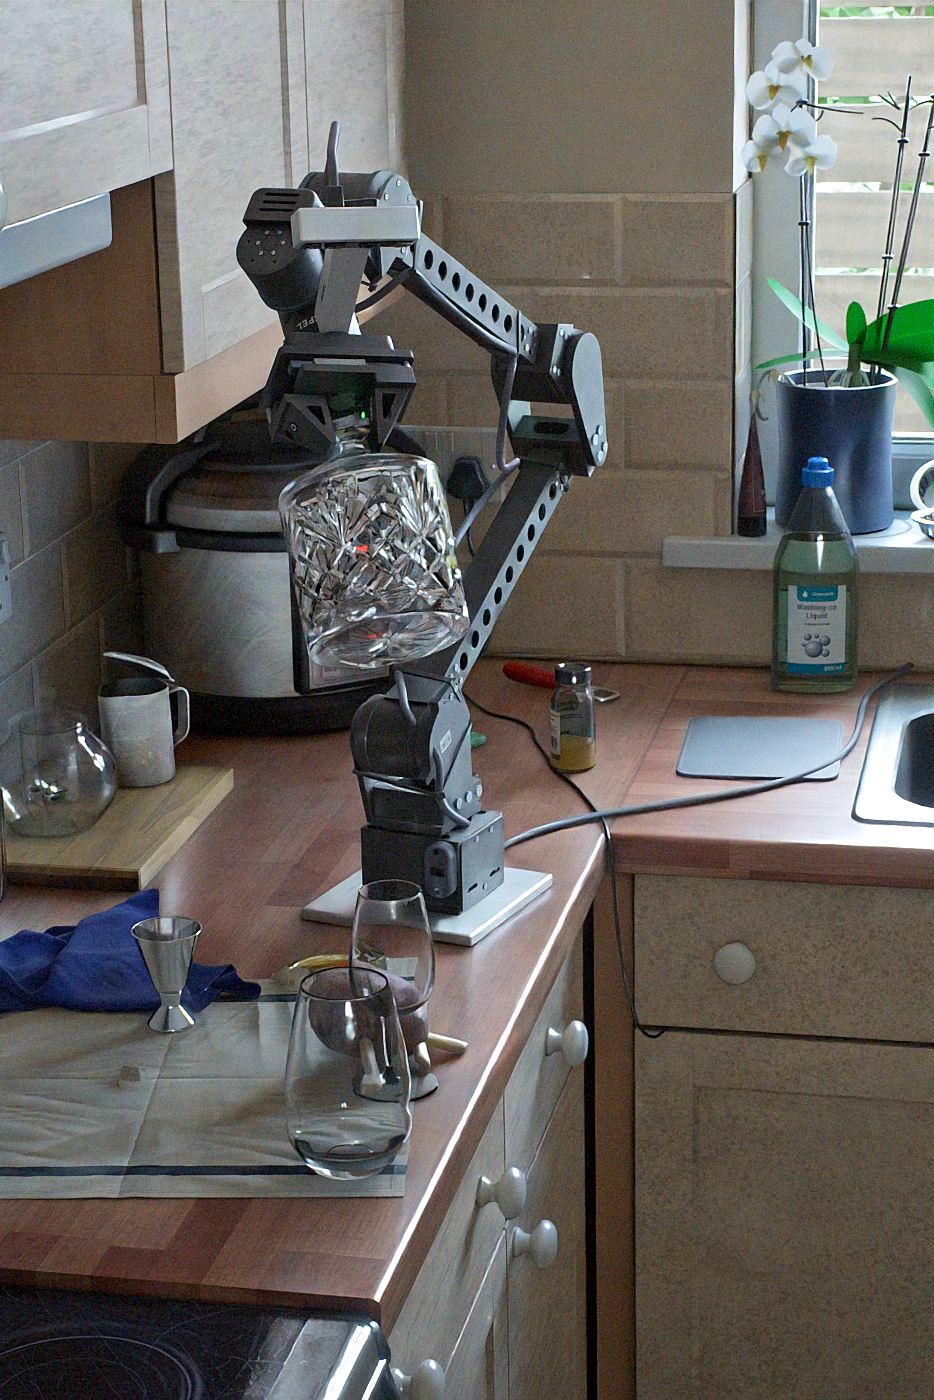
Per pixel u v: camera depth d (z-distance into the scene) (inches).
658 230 119.94
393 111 113.06
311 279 82.73
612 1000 106.75
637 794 107.51
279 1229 73.48
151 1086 82.27
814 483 117.90
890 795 106.51
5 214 68.25
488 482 123.73
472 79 120.08
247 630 113.70
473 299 93.19
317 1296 70.13
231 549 112.65
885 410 121.84
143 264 86.54
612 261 120.72
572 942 96.53
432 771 92.06
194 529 113.61
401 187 85.71
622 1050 107.24
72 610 114.09
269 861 100.99
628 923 105.73
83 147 77.56
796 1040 104.84
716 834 102.87
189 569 113.98
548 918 94.93
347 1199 75.06
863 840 101.93
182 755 113.45
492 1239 88.38
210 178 89.86
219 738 115.60
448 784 93.23
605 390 122.36
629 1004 103.93
